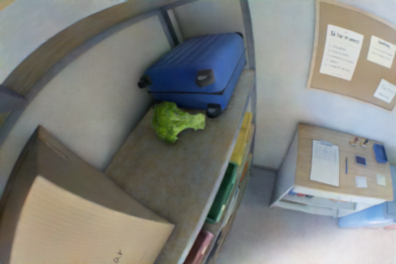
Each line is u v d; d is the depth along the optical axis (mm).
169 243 292
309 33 436
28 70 106
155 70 479
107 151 521
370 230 596
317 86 618
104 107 477
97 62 401
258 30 564
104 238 143
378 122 460
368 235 577
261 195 1507
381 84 312
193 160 432
